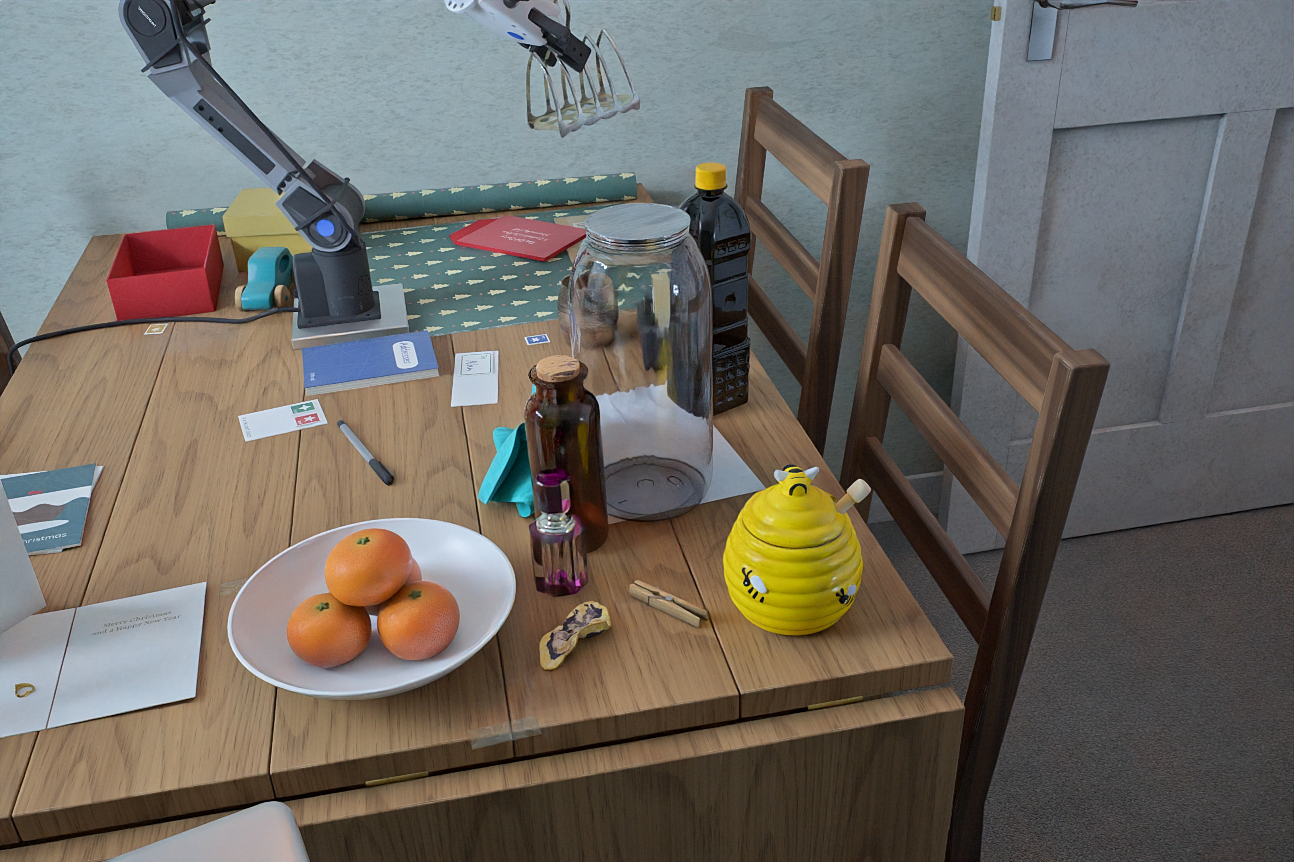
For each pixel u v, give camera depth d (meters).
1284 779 1.766
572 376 0.964
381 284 1.587
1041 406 0.995
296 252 1.636
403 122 1.824
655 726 0.878
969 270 1.141
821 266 1.494
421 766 0.851
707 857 0.920
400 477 1.160
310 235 1.387
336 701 0.886
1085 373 0.953
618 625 0.953
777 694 0.888
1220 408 2.241
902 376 1.295
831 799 0.917
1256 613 2.100
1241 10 1.839
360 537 0.904
